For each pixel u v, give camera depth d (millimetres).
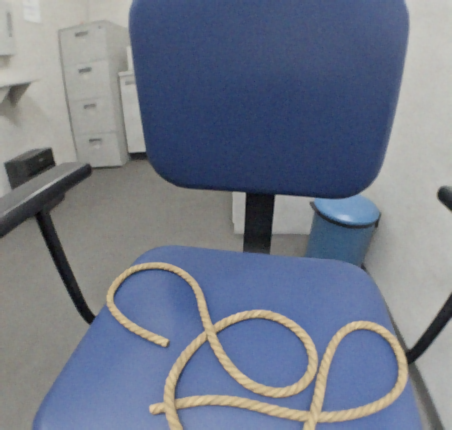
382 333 306
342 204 864
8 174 1442
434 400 504
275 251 1268
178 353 308
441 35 492
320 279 418
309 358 284
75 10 1980
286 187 445
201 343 314
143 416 233
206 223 1511
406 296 730
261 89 358
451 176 544
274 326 339
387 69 300
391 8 251
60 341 799
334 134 372
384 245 894
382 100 327
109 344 315
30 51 1541
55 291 1016
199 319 357
